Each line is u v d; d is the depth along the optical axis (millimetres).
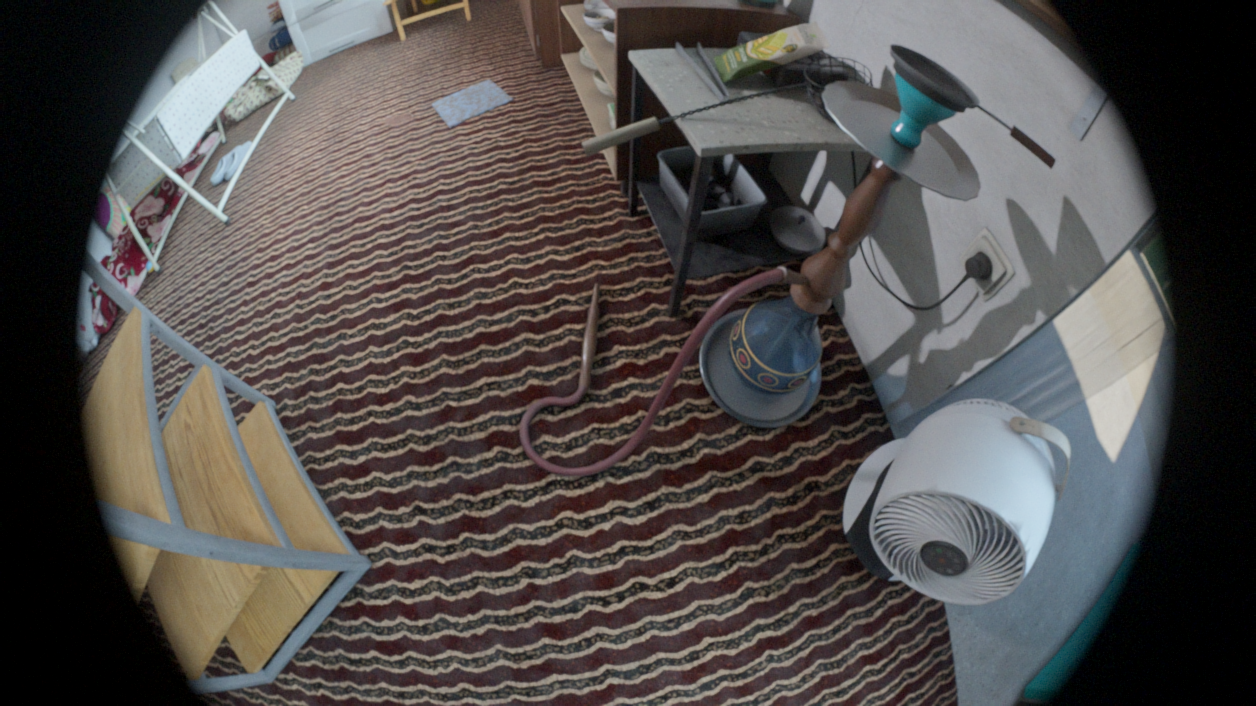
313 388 752
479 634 567
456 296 857
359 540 621
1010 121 300
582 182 1014
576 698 522
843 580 611
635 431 738
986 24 249
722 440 732
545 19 1136
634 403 761
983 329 465
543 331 822
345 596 567
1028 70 228
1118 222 183
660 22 573
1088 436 699
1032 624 485
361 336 811
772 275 478
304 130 1261
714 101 514
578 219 955
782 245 768
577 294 861
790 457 717
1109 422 713
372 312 838
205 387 474
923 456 423
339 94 1388
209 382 481
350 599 566
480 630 570
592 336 792
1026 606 514
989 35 256
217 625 295
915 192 535
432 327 822
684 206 757
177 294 881
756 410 753
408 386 763
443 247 918
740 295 481
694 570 630
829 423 746
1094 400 754
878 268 687
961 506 343
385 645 535
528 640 568
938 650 516
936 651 515
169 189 1079
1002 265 393
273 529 409
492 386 769
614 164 884
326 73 1573
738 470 708
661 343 815
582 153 1070
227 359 773
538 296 858
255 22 1710
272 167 1154
